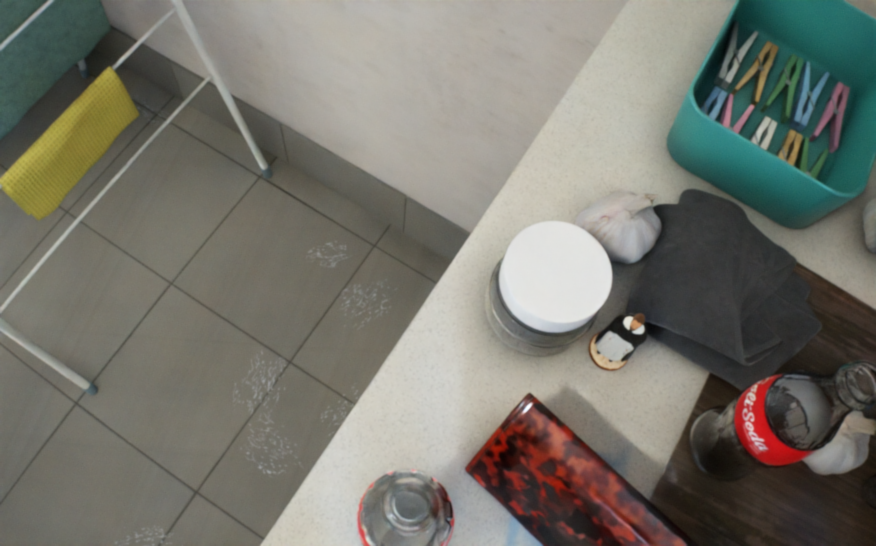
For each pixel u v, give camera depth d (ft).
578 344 1.681
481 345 1.661
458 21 3.024
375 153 4.404
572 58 2.835
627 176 1.872
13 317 4.594
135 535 4.142
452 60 3.264
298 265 4.910
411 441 1.563
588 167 1.873
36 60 3.399
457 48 3.175
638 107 1.964
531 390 1.629
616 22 2.081
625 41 2.055
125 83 5.381
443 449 1.562
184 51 4.696
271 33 3.919
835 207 1.684
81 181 5.026
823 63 2.057
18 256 4.765
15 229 4.841
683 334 1.621
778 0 1.988
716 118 1.961
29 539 4.065
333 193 5.145
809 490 1.572
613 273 1.759
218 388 4.538
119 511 4.187
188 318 4.701
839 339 1.727
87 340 4.581
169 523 4.189
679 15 2.116
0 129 3.407
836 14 1.916
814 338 1.722
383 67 3.608
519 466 1.420
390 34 3.354
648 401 1.639
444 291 1.706
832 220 1.876
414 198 4.609
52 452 4.282
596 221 1.671
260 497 4.299
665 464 1.585
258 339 4.685
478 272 1.732
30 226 4.860
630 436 1.604
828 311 1.755
